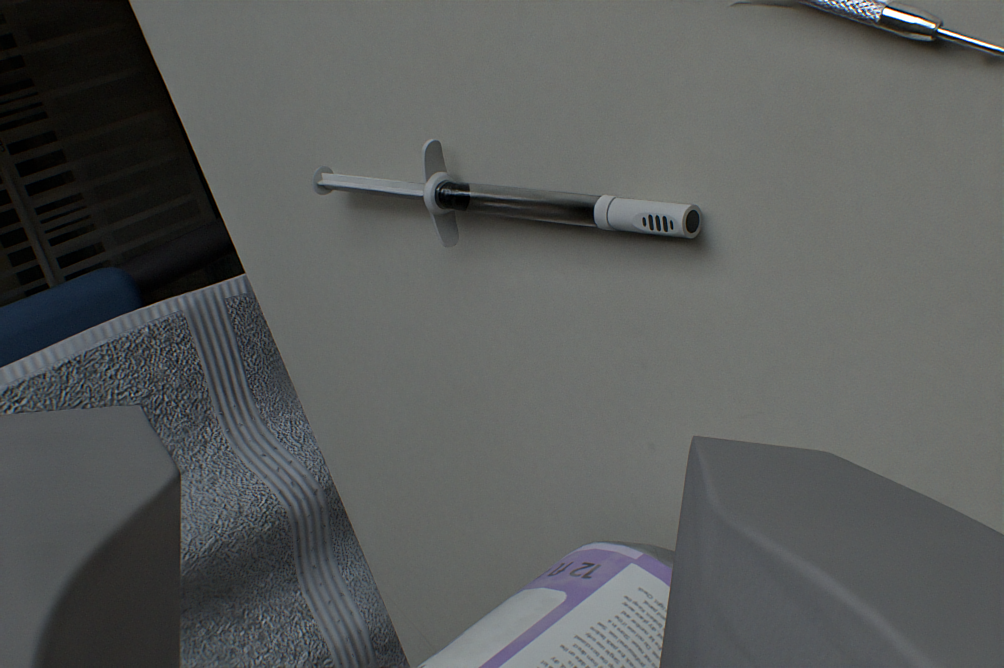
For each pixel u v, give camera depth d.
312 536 0.728
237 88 0.380
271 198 0.390
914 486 0.269
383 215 0.356
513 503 0.366
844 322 0.265
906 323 0.255
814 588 0.078
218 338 0.714
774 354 0.280
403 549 0.416
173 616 0.090
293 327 0.410
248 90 0.377
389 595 0.433
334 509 0.733
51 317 0.665
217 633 0.699
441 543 0.399
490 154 0.317
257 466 0.716
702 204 0.278
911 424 0.263
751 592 0.086
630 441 0.323
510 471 0.361
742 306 0.281
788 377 0.280
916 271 0.249
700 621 0.093
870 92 0.241
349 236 0.370
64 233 2.087
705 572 0.092
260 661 0.705
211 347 0.711
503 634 0.296
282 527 0.709
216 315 0.712
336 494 0.733
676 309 0.295
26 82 2.130
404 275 0.360
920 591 0.077
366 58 0.335
